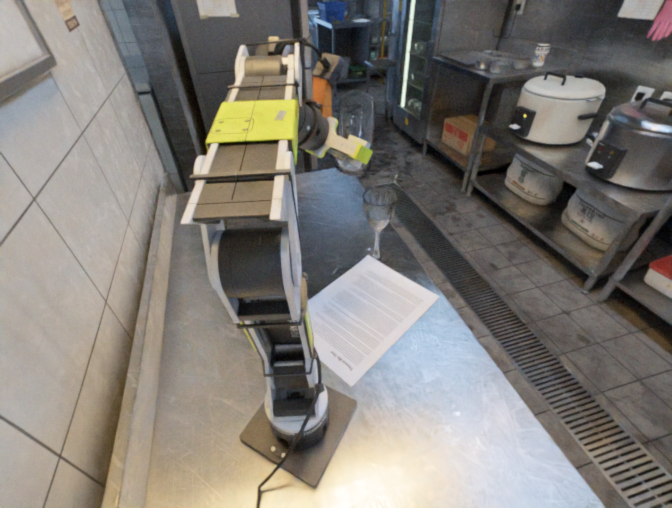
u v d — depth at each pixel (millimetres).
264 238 264
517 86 2773
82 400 459
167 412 586
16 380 359
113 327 588
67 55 650
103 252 611
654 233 1537
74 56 679
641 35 1934
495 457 520
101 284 578
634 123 1559
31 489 352
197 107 3072
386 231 966
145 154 1024
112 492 430
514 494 485
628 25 1982
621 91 2072
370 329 708
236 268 254
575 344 1660
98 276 574
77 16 746
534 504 476
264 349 414
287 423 484
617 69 2071
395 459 521
